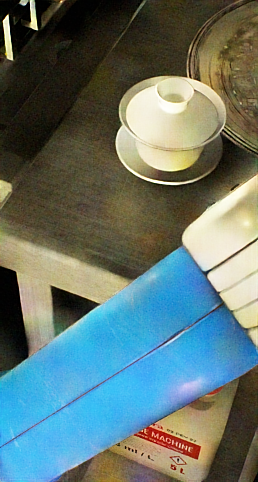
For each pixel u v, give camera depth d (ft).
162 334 1.092
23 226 2.283
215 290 1.085
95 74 2.771
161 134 2.274
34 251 2.242
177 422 3.739
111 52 2.850
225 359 1.063
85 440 1.232
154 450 4.074
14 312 2.904
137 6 3.100
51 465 1.293
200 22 2.979
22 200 2.393
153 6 3.032
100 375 1.175
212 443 3.812
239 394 4.611
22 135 2.628
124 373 1.149
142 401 1.147
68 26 4.045
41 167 2.482
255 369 4.719
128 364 1.140
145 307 1.093
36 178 2.451
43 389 1.247
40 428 1.278
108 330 1.140
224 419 3.777
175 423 3.748
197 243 1.016
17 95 3.705
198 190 2.443
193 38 2.917
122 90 2.722
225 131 2.462
